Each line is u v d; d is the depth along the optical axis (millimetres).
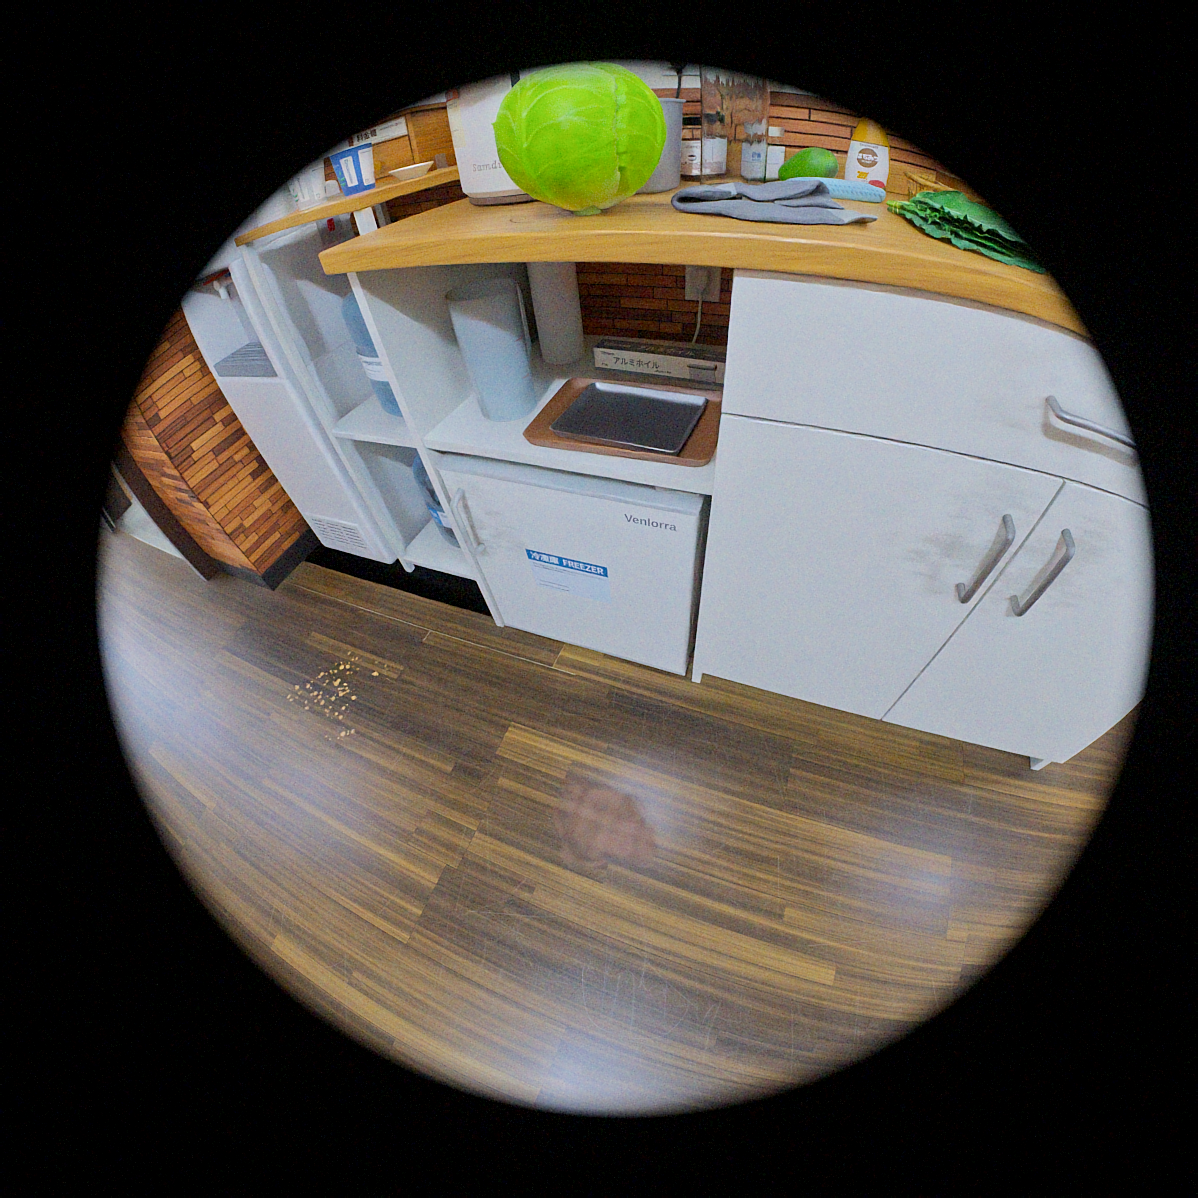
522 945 724
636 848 821
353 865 813
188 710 1043
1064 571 494
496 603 1111
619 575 837
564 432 699
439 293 700
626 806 871
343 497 1130
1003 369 375
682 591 809
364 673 1099
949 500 493
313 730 1003
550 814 869
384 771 936
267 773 936
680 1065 596
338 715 1026
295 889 780
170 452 932
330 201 600
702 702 1003
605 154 374
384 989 674
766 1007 644
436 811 880
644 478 658
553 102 338
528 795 894
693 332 941
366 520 1189
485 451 727
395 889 786
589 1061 606
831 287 385
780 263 376
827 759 904
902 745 908
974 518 496
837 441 493
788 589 690
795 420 493
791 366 452
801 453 520
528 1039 630
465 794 900
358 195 553
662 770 913
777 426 506
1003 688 679
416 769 937
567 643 1124
